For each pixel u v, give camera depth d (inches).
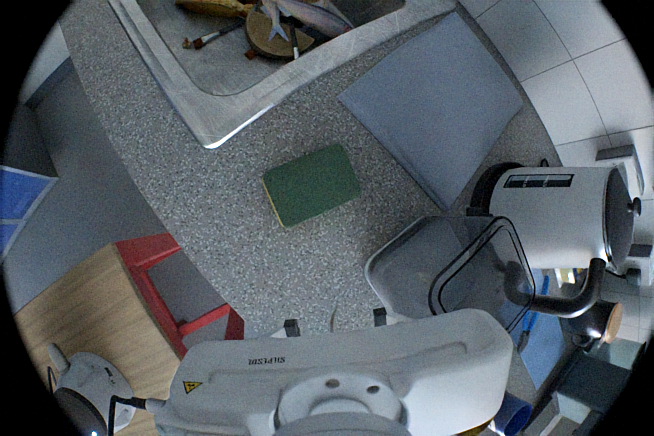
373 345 6.33
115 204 40.99
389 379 5.01
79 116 38.33
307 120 13.90
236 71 19.33
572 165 18.58
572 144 17.45
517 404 14.20
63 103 36.89
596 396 14.11
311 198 12.60
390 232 14.93
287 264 13.53
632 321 18.46
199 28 18.45
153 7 17.18
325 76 14.18
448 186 15.61
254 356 6.33
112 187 40.83
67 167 37.79
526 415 14.45
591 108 14.05
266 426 4.49
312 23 18.76
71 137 37.92
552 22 12.36
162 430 4.13
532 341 18.18
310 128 13.93
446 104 15.87
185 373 5.51
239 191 13.01
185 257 44.44
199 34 18.47
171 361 12.44
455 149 15.91
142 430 11.43
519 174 14.31
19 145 26.07
